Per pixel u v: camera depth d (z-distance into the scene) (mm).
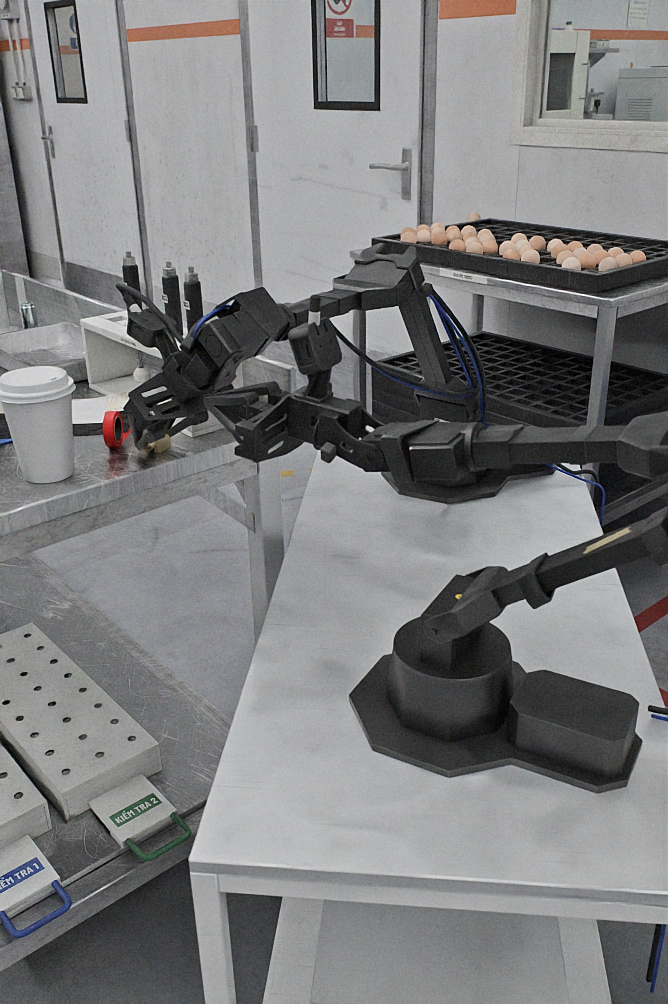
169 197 4401
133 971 1486
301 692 1019
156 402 1112
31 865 1348
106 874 1366
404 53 3037
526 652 1080
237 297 1072
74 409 1342
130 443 1219
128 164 4585
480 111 2883
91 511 1129
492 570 922
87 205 5043
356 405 909
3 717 1598
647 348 2678
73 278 5441
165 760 1573
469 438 832
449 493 1467
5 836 1380
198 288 1199
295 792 877
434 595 1201
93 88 4629
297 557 1302
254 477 1302
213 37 3790
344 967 1127
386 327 3492
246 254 4058
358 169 3359
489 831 828
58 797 1445
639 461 735
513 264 2211
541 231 2701
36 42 4944
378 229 3371
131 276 1313
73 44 6344
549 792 871
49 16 4781
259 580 1377
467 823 837
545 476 1543
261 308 1087
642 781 882
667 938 1523
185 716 1680
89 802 1463
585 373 2595
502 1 2708
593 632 1115
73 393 1416
